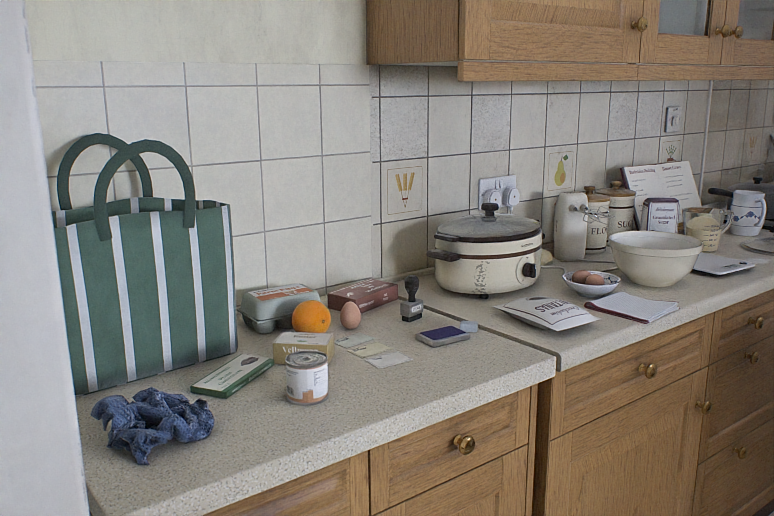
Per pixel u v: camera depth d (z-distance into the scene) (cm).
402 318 148.8
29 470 69.1
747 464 198.9
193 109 138.8
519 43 147.0
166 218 117.7
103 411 97.9
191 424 98.5
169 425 96.2
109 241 112.0
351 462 107.9
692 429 173.3
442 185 183.8
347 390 115.2
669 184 230.4
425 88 174.1
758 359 181.8
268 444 98.1
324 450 98.9
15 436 67.7
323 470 104.7
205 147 141.8
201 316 124.9
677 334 159.7
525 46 148.3
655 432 162.5
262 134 149.1
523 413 132.5
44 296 66.9
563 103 207.5
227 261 126.6
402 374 121.4
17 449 68.0
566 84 206.8
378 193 171.2
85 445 98.2
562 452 139.8
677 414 168.1
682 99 246.6
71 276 109.0
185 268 121.2
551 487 139.8
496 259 160.3
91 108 127.1
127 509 83.3
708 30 191.5
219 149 143.7
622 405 150.7
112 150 130.7
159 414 99.4
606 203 202.1
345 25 157.7
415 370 123.0
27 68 62.5
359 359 128.1
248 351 132.4
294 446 97.5
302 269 161.7
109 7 126.6
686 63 187.2
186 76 136.7
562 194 194.0
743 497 201.6
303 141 155.5
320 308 136.4
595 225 202.6
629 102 227.7
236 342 132.2
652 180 226.4
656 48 177.6
